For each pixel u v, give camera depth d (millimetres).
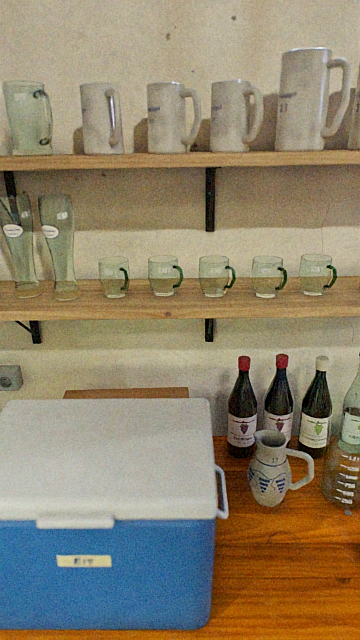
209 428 828
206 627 796
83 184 1091
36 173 1081
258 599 843
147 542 690
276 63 981
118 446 779
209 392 1338
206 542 694
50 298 1041
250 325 1248
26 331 1260
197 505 658
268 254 1161
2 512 666
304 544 956
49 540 691
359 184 1084
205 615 783
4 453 767
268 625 797
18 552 704
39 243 1155
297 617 810
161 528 676
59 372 1315
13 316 969
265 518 1024
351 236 1140
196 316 964
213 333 1260
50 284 1146
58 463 740
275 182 1082
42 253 1166
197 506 658
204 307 966
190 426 830
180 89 866
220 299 1014
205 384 1327
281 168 1069
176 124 883
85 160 835
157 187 1092
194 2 937
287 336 1261
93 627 789
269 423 1190
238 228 1131
